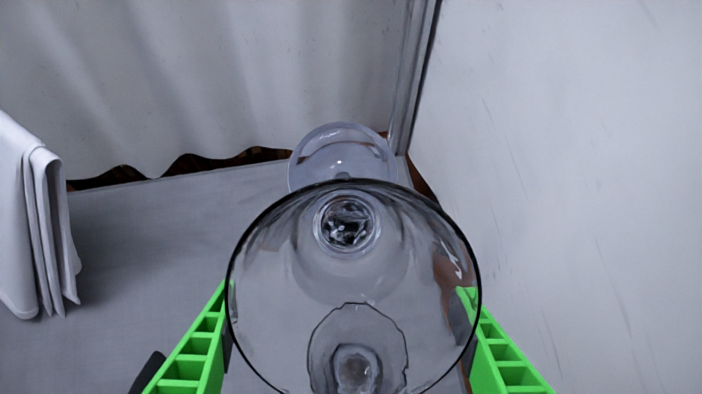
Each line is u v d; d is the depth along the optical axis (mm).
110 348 541
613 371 267
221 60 510
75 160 597
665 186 211
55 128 541
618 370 262
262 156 998
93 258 587
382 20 495
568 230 305
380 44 524
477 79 432
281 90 549
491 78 409
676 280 211
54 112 523
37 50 457
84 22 422
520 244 393
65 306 561
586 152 284
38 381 523
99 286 572
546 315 345
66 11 402
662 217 215
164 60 488
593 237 275
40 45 452
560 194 320
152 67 504
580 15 271
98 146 598
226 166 985
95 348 541
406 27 470
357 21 480
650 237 225
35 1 386
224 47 498
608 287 265
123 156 623
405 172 639
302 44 482
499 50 384
